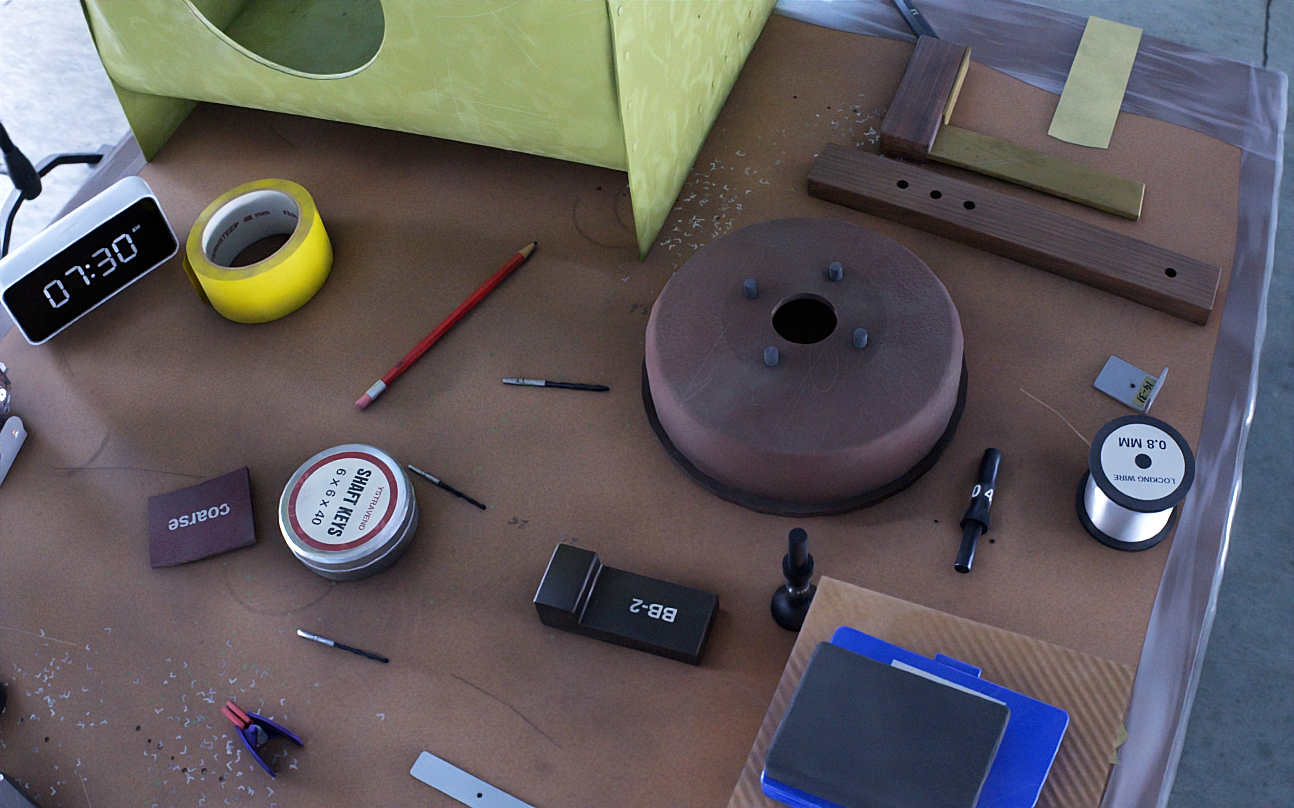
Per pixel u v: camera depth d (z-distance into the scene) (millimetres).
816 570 731
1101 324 813
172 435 836
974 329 821
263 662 728
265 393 849
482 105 795
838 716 561
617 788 665
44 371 885
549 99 770
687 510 763
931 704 559
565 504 774
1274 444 1651
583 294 870
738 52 973
